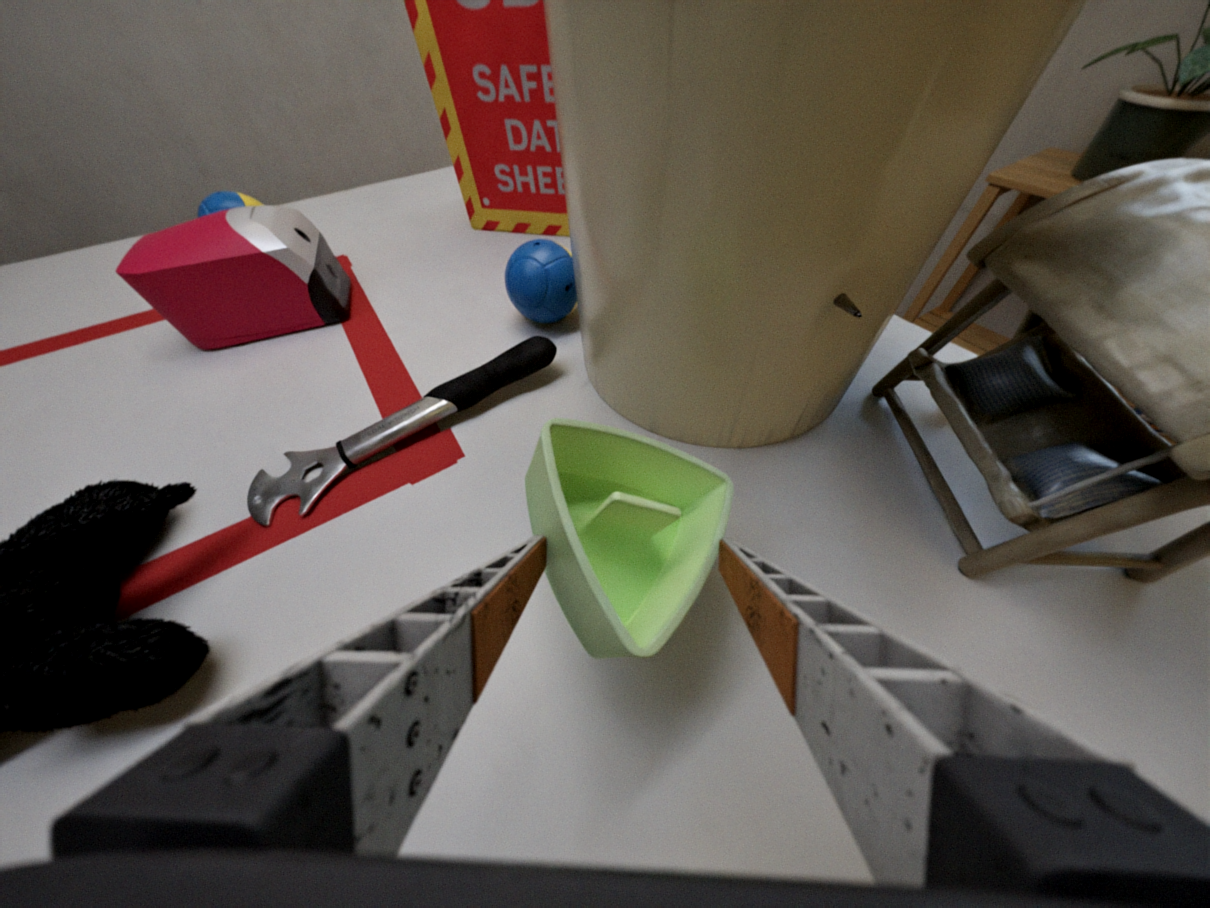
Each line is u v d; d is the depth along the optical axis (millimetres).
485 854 168
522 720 196
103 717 189
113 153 952
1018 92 156
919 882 50
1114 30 894
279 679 63
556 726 194
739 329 216
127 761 191
